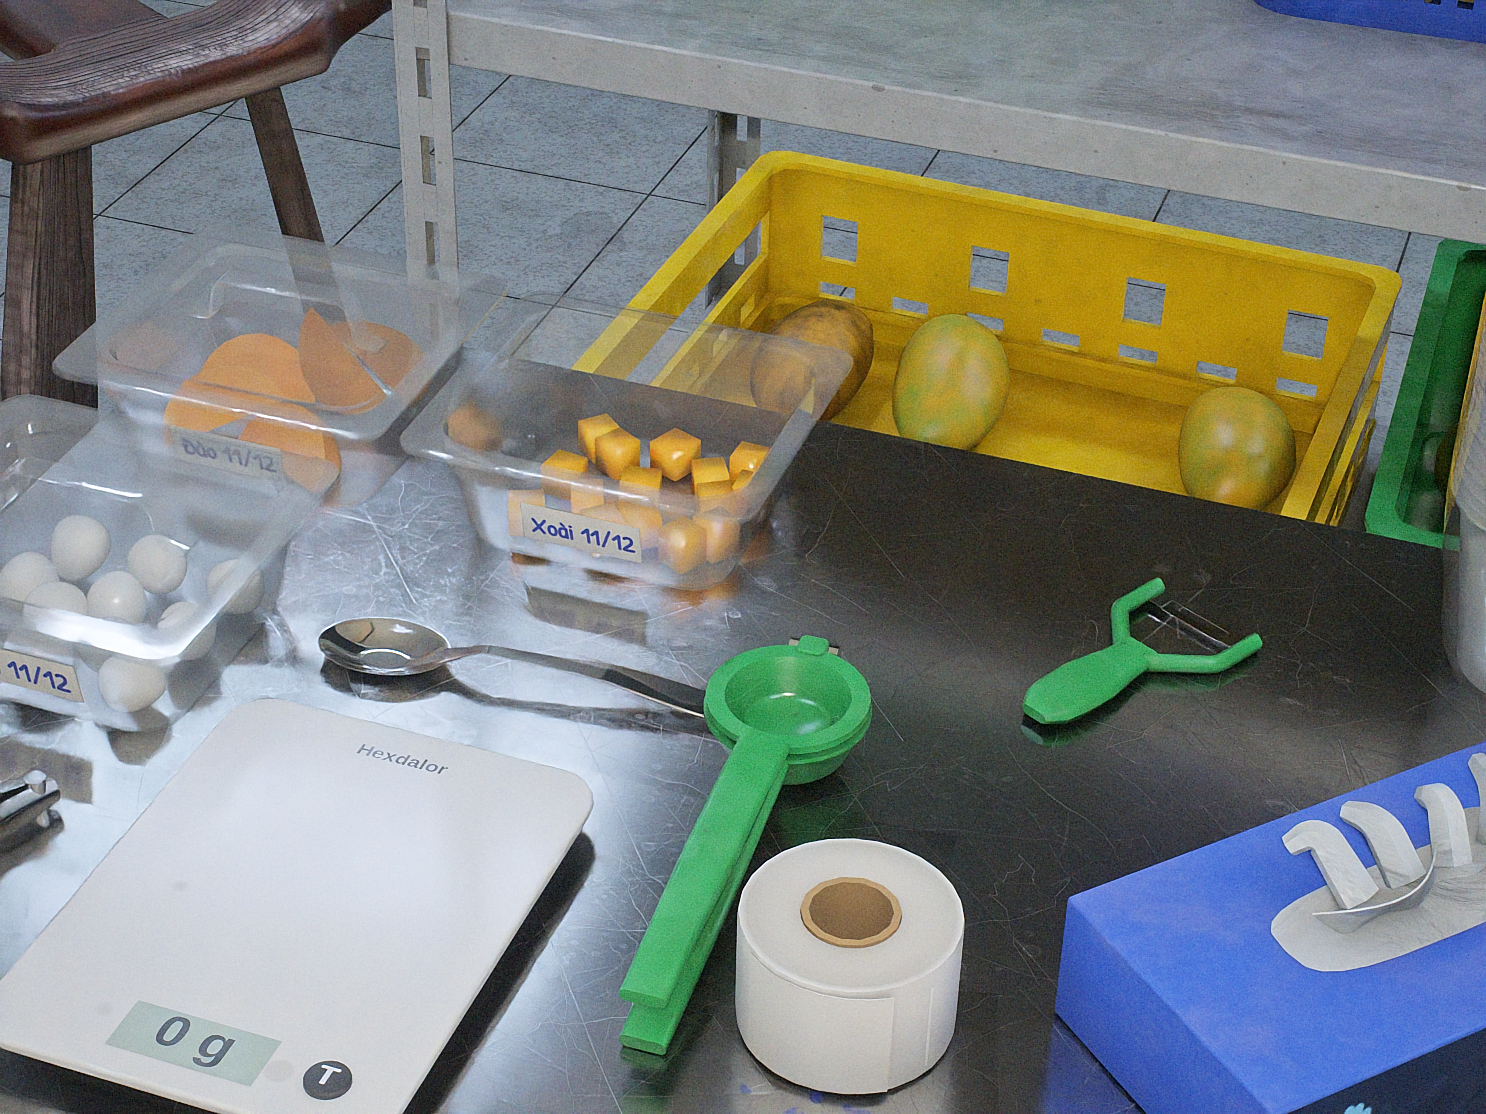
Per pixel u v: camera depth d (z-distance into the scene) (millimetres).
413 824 1088
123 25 1923
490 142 3431
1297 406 1801
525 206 3288
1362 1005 953
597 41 1336
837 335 1794
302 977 1014
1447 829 986
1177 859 1015
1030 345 1857
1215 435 1702
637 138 3448
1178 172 1266
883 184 1830
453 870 1065
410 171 1414
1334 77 1311
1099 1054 1007
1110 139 1269
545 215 3269
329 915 1043
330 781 1109
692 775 1144
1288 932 982
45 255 1893
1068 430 1812
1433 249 3240
